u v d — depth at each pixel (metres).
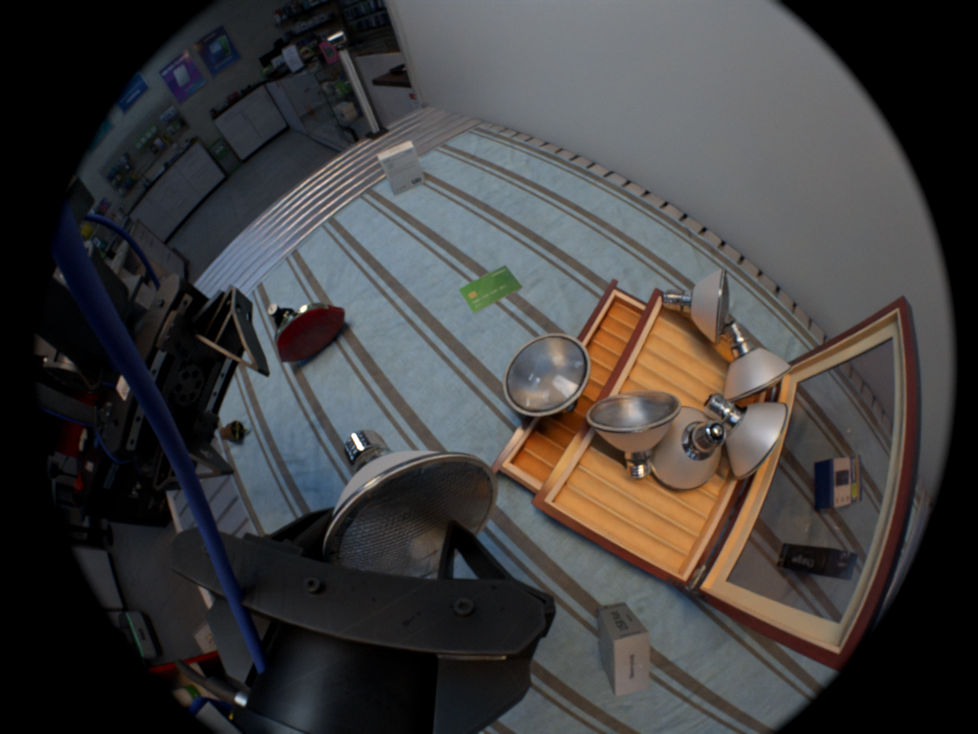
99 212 1.090
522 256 0.498
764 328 0.397
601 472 0.319
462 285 0.490
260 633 0.058
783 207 0.318
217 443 0.446
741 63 0.202
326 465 0.407
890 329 0.132
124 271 1.136
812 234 0.299
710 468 0.263
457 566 0.339
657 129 0.407
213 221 2.574
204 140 2.566
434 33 0.511
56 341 0.060
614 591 0.302
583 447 0.317
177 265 2.016
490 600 0.061
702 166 0.396
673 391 0.339
